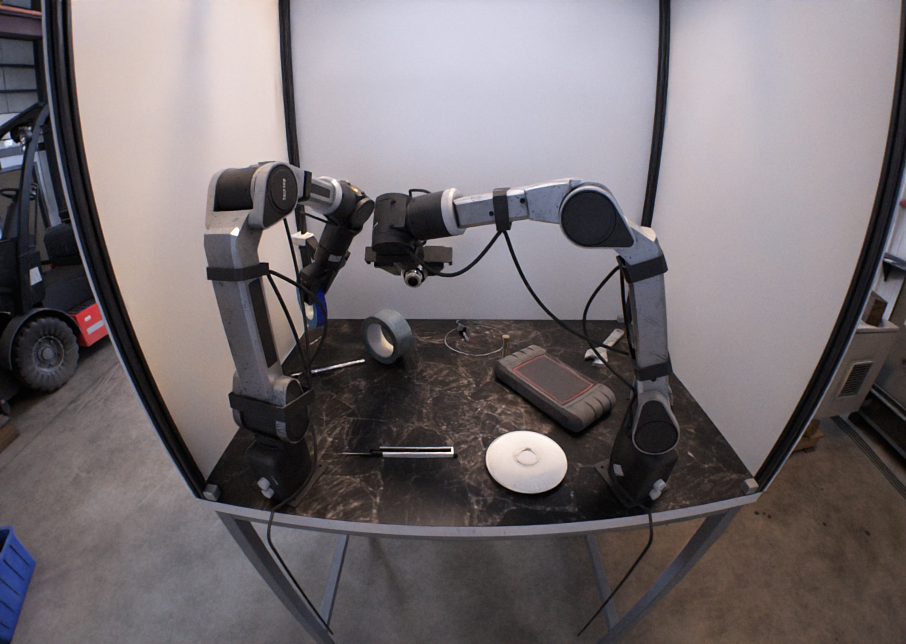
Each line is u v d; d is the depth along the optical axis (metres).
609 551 1.183
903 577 0.666
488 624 0.979
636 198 0.806
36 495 1.161
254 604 0.993
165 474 1.466
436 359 0.799
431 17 0.646
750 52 0.399
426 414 0.639
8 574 0.689
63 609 0.756
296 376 0.734
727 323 0.548
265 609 0.984
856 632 0.598
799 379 0.379
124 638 0.756
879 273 2.005
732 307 0.534
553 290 0.925
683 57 0.582
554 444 0.549
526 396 0.661
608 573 1.102
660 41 0.626
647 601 0.633
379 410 0.648
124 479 1.391
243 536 0.506
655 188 0.773
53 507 1.136
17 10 2.806
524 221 0.848
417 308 0.961
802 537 1.023
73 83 0.214
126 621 0.813
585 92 0.704
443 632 0.959
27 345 1.681
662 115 0.695
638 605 0.666
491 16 0.640
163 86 0.358
